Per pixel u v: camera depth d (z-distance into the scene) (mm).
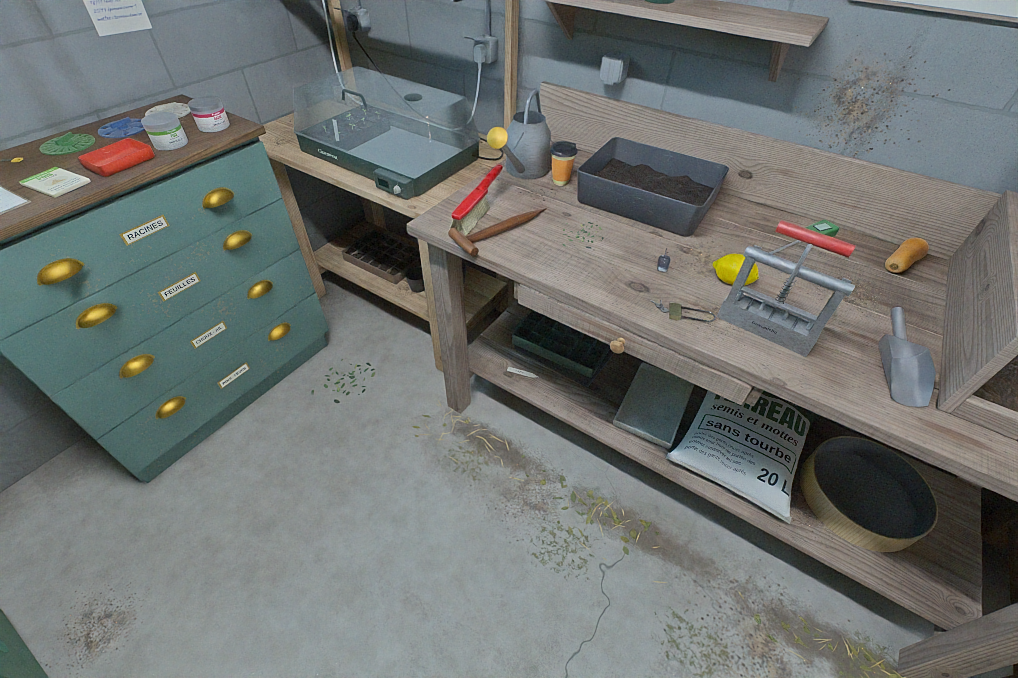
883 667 1370
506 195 1449
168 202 1354
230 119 1501
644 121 1486
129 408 1506
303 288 1884
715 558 1571
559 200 1434
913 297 1156
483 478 1752
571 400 1726
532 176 1511
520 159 1474
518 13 1510
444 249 1308
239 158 1467
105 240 1265
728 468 1458
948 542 1398
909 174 1202
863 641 1416
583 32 1457
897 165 1225
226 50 1697
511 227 1313
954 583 1322
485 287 2178
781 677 1351
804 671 1362
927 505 1416
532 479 1752
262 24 1759
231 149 1456
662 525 1643
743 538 1618
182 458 1786
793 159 1322
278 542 1583
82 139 1380
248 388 1864
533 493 1715
